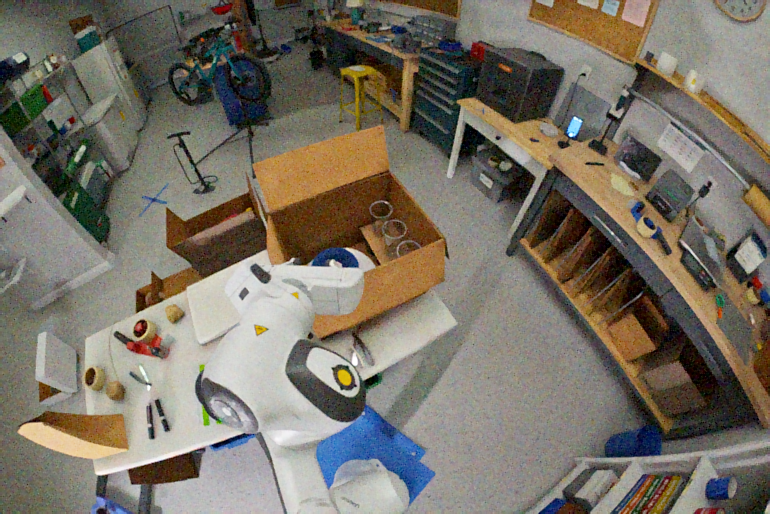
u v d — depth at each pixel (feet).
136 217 7.403
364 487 1.301
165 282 5.024
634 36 3.144
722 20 1.500
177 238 3.885
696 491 1.067
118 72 8.722
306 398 0.815
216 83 8.334
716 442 1.866
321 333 2.340
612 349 4.234
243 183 8.130
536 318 5.486
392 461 2.296
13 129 3.501
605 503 2.022
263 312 0.988
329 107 11.003
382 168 2.894
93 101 8.615
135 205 7.758
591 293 5.005
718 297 2.367
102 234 6.531
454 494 3.553
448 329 2.992
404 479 2.181
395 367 4.990
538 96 5.250
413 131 9.747
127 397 2.313
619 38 3.439
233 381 0.697
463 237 6.821
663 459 1.843
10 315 4.771
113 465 1.781
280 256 2.331
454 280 6.101
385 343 2.903
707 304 2.331
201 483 3.449
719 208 2.916
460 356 5.084
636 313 4.212
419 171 8.336
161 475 2.586
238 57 5.986
